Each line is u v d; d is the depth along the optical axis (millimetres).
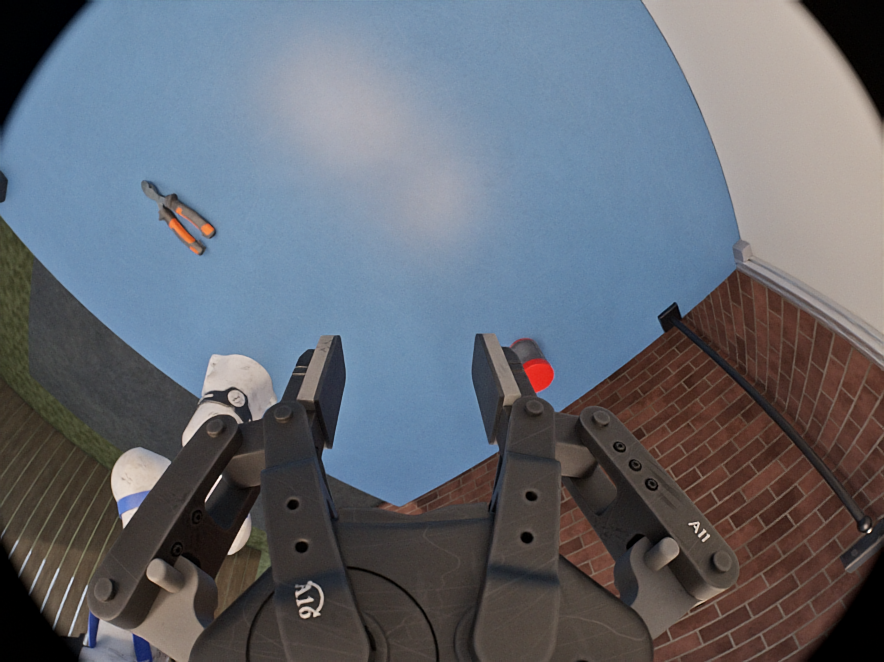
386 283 589
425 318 637
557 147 482
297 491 54
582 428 80
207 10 282
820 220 320
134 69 298
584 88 426
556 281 621
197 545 52
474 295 621
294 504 54
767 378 988
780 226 434
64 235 415
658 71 401
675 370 1484
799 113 238
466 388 746
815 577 486
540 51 391
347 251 549
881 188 167
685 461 1176
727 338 1202
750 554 733
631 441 74
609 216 555
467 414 793
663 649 717
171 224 450
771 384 973
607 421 79
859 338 305
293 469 59
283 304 587
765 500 810
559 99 437
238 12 299
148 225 458
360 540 53
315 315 608
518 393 92
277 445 69
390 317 628
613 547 68
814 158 262
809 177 294
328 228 522
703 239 592
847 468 566
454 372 717
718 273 645
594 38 375
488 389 103
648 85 418
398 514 59
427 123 448
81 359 1430
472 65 402
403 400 747
